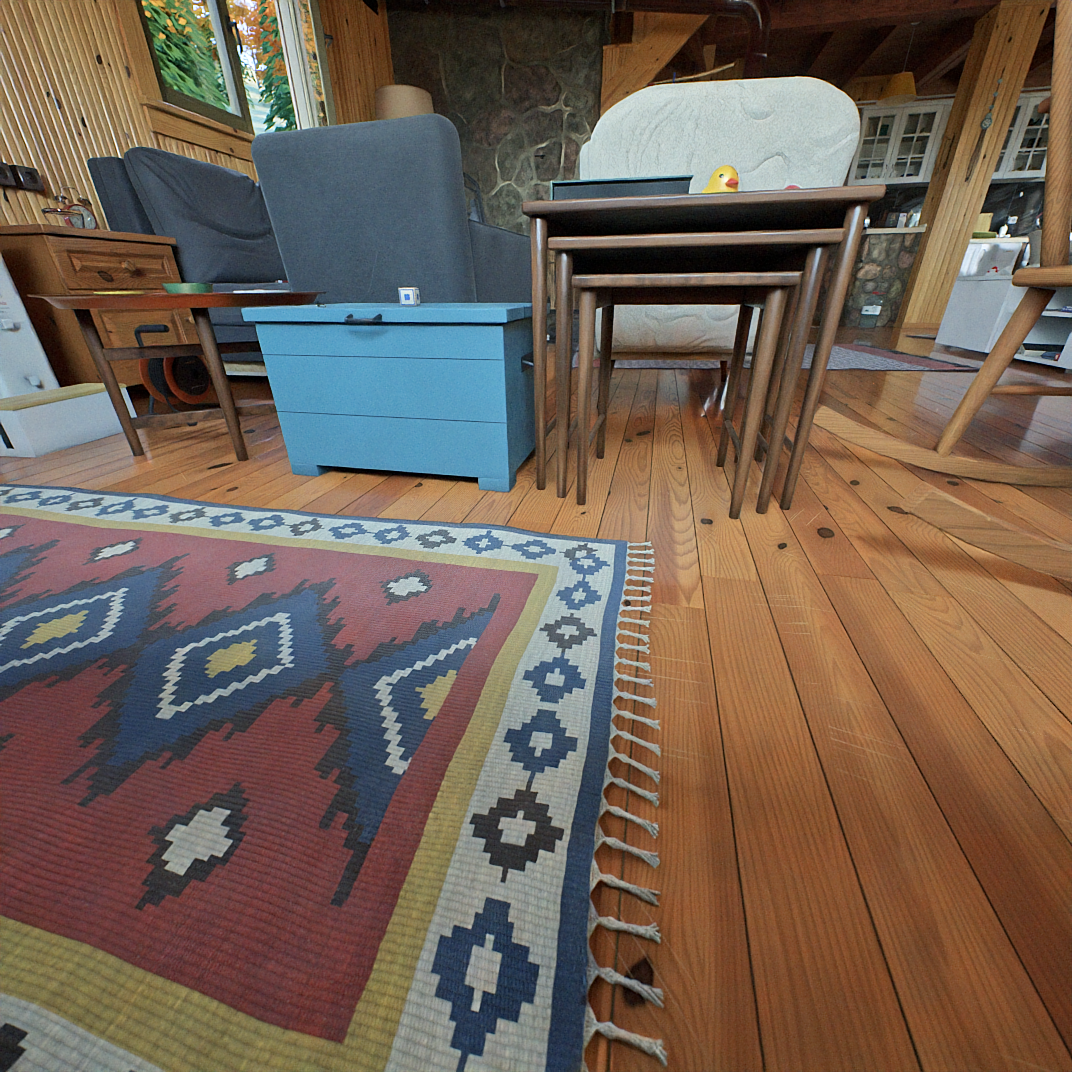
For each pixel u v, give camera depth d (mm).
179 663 554
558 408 910
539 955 309
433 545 805
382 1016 283
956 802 403
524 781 418
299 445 1091
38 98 1737
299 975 300
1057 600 659
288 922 326
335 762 436
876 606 650
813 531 850
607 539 816
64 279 1535
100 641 589
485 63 3665
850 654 566
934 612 637
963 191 4394
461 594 675
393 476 1118
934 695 508
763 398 793
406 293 985
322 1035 276
